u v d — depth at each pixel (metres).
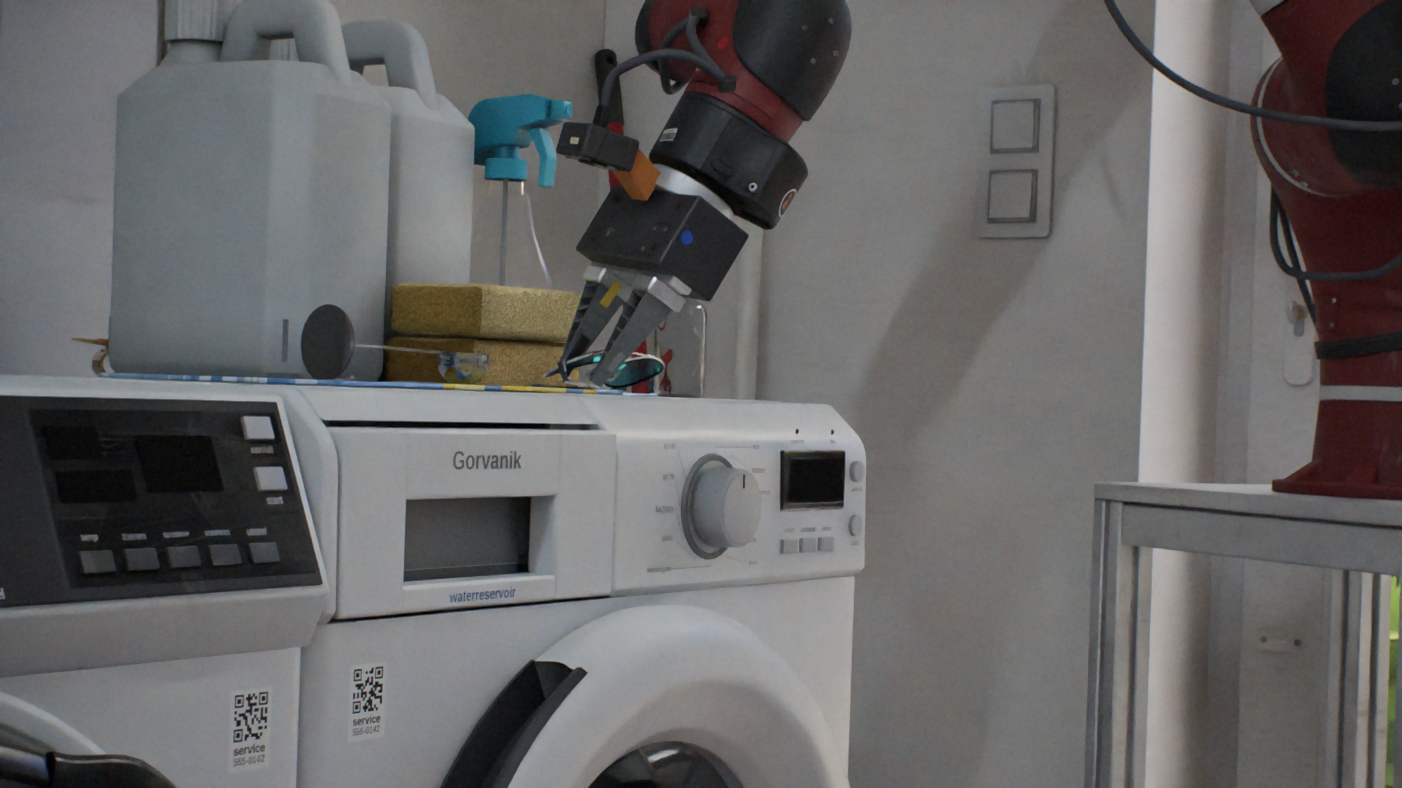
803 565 1.697
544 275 2.621
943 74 2.462
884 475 2.493
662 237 1.650
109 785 1.081
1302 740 2.440
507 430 1.406
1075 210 2.379
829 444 1.732
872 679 2.496
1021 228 2.400
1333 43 1.798
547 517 1.451
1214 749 2.510
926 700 2.461
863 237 2.511
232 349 1.690
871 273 2.505
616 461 1.503
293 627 1.246
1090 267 2.369
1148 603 2.134
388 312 1.804
